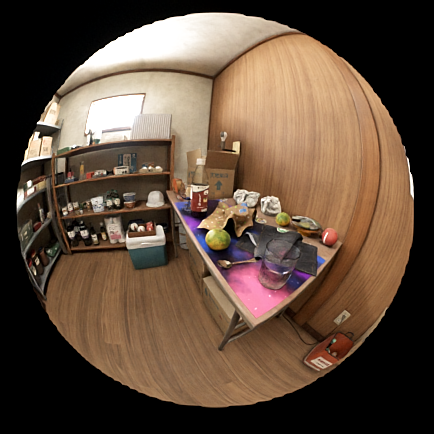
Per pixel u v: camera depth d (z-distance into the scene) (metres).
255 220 0.686
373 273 0.253
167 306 0.834
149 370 0.259
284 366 0.304
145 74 0.999
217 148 1.616
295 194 0.758
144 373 0.213
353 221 0.412
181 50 0.689
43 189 0.536
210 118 1.698
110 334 0.412
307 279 0.285
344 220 0.471
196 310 0.840
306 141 0.614
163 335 0.580
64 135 0.735
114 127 1.224
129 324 0.576
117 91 0.941
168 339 0.558
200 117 1.647
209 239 0.404
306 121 0.568
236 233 0.533
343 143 0.405
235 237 0.511
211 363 0.416
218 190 1.043
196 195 0.631
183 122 1.577
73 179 0.889
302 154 0.662
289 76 0.510
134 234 1.092
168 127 1.240
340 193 0.484
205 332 0.659
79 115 0.768
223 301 0.664
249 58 0.725
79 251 1.103
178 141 1.651
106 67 0.456
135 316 0.664
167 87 1.255
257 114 0.919
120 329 0.500
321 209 0.601
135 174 1.196
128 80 0.929
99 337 0.324
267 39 0.355
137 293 0.883
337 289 0.454
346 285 0.405
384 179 0.219
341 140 0.410
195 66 1.102
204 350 0.515
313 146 0.581
